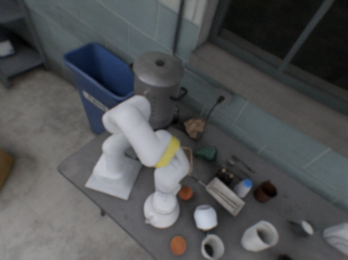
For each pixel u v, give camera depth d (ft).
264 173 4.261
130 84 5.464
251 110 4.030
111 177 3.441
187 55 4.150
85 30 5.554
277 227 3.753
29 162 6.187
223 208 3.762
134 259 5.346
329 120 3.532
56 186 5.948
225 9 3.712
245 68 3.935
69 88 7.747
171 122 4.092
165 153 2.359
